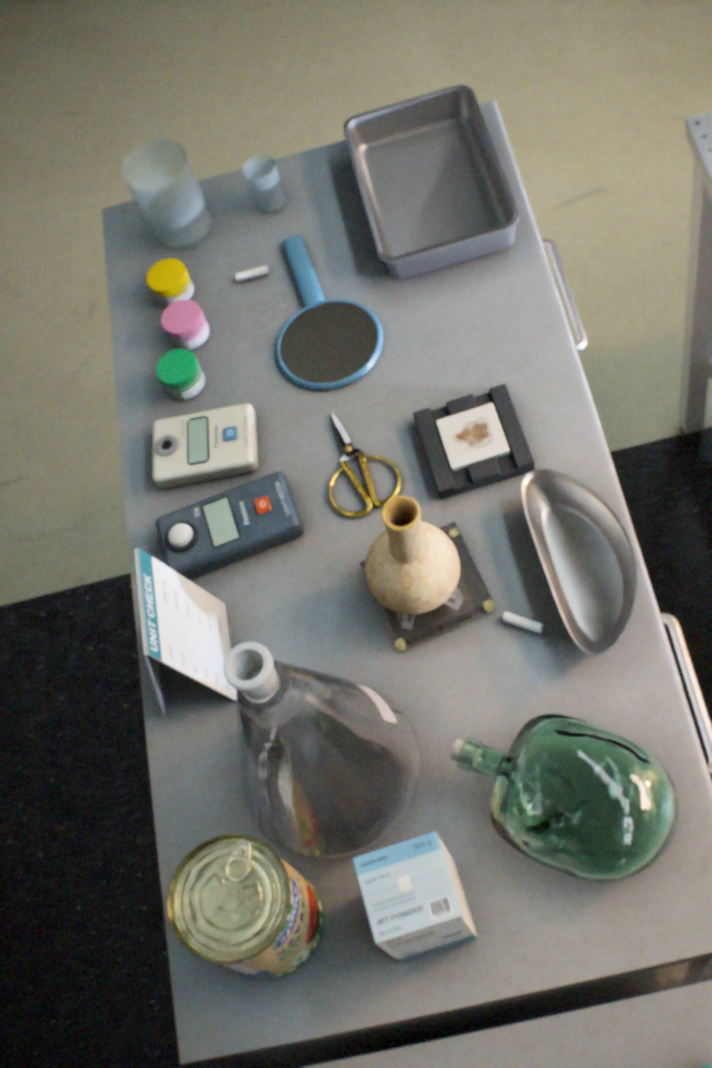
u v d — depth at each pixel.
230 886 0.941
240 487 1.201
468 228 1.323
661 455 2.158
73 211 2.693
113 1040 1.884
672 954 0.966
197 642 1.096
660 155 2.457
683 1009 0.965
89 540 2.300
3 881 2.033
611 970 0.970
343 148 1.414
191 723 1.130
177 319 1.299
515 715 1.077
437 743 1.079
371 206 1.327
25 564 2.303
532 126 2.554
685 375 2.004
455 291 1.292
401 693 1.106
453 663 1.109
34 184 2.757
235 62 2.812
